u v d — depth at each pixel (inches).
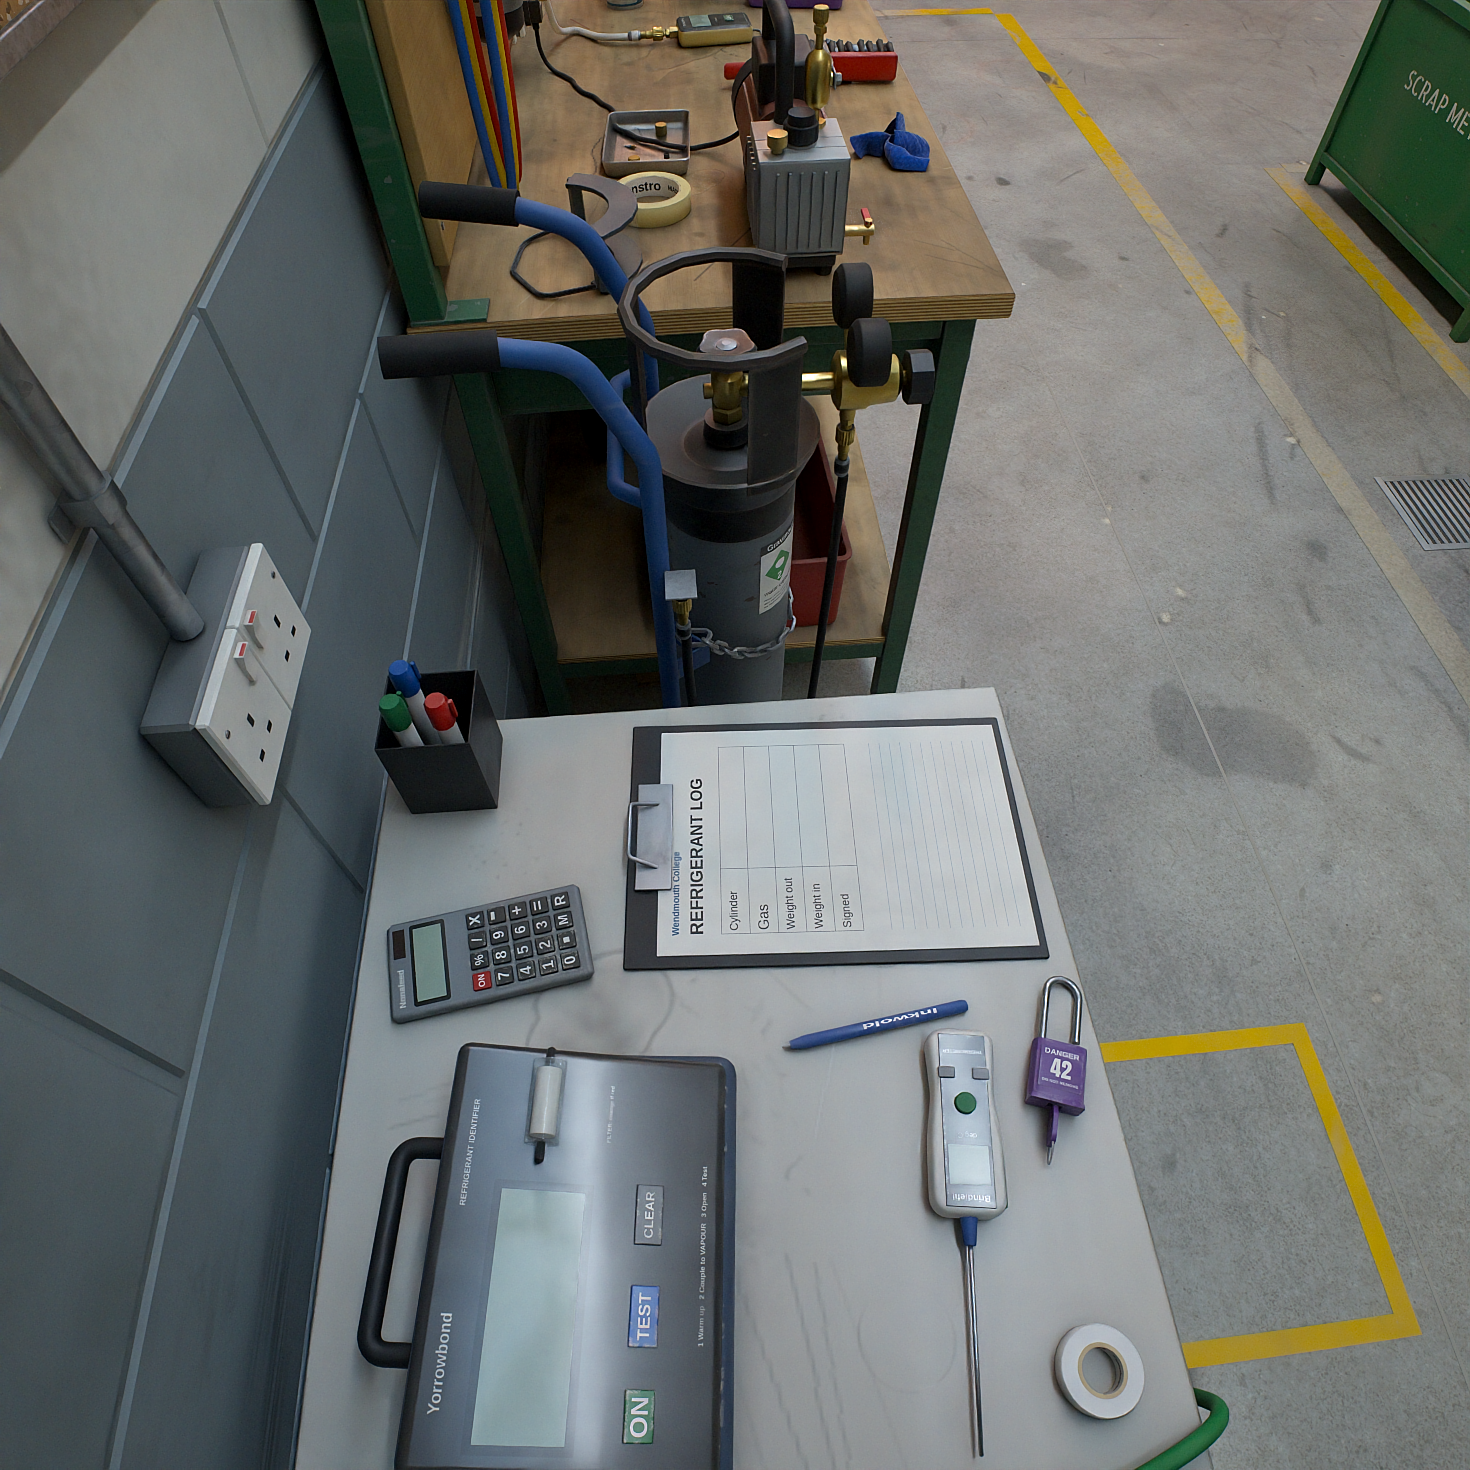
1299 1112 53.13
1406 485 83.73
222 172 25.12
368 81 32.90
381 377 38.69
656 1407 19.79
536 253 44.50
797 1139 25.24
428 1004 27.11
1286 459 86.04
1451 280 96.59
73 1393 16.01
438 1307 19.93
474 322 41.17
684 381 36.91
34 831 16.54
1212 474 84.92
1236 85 136.82
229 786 21.74
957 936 28.28
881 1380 21.98
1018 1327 22.54
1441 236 97.62
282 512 28.22
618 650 63.17
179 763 20.83
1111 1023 56.50
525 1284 20.54
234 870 24.16
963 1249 23.58
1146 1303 22.72
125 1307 17.80
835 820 30.66
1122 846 63.37
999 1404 21.62
